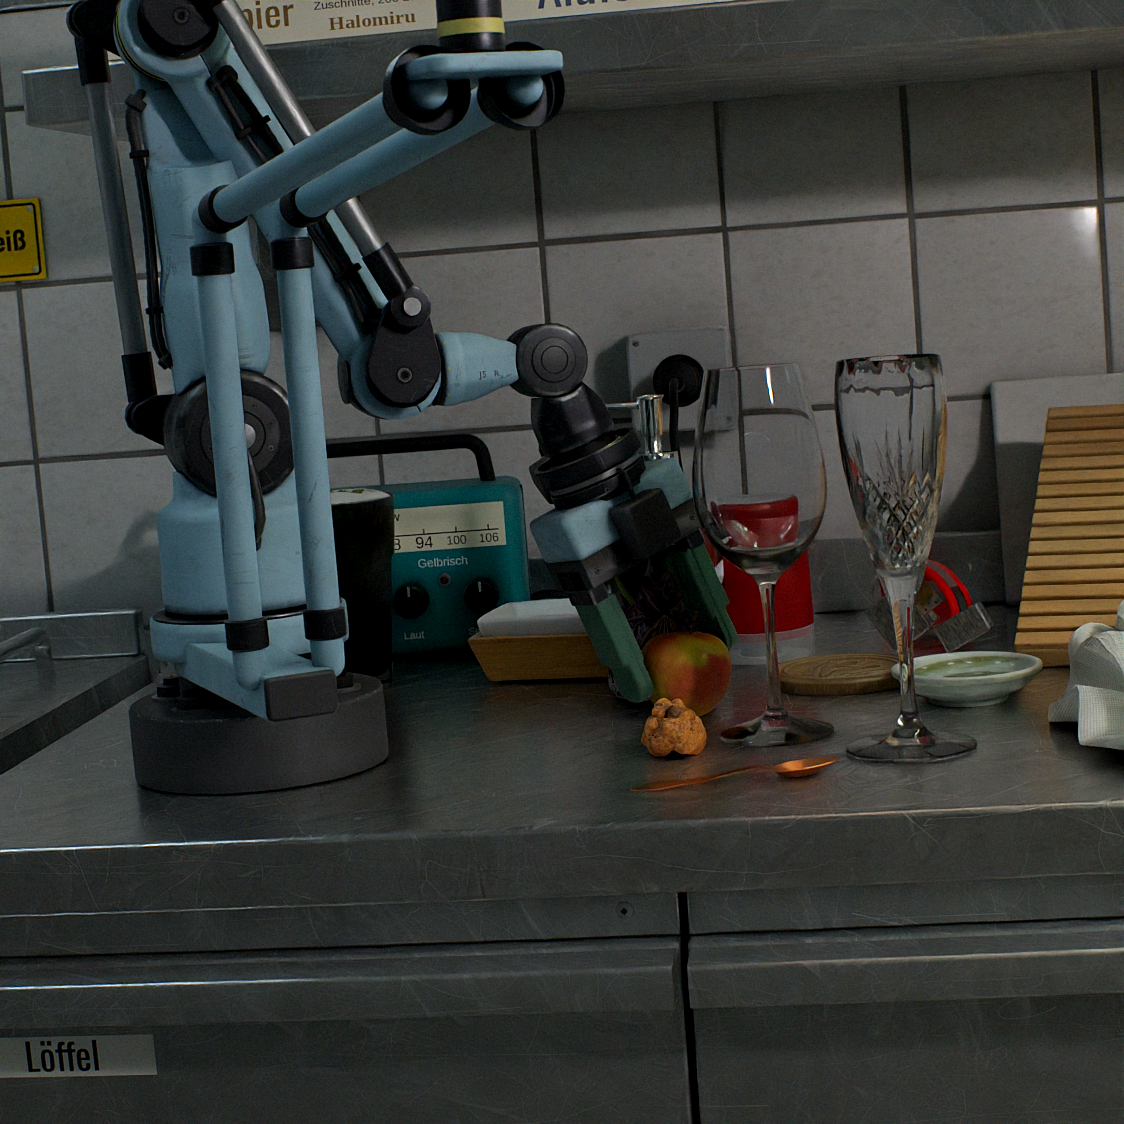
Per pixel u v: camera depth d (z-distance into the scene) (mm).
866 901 1222
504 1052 1246
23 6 1912
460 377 1403
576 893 1204
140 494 1956
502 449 1910
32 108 1568
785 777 1274
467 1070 1250
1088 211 1824
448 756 1403
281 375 1927
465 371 1405
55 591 1977
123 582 1968
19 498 1971
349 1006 1220
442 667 1735
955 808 1174
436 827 1219
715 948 1220
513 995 1207
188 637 1351
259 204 1124
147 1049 1273
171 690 1408
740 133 1852
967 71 1728
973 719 1391
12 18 1919
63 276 1941
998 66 1701
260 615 1211
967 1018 1210
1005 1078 1212
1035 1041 1207
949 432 1860
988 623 1610
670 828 1193
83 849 1238
